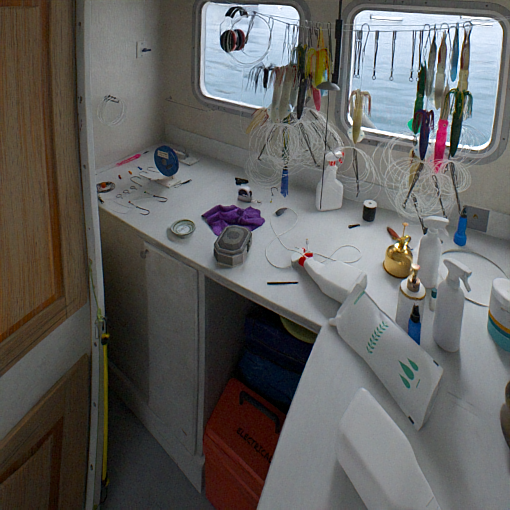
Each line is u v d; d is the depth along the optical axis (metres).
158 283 1.145
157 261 1.139
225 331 1.188
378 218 1.326
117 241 1.286
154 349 1.178
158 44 1.948
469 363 0.745
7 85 0.765
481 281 0.979
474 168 1.234
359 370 0.723
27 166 0.811
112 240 1.303
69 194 0.914
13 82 0.778
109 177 1.535
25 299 0.809
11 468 0.824
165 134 2.016
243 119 1.752
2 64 0.754
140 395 1.252
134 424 1.235
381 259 1.088
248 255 1.099
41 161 0.844
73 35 0.941
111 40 1.661
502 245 1.137
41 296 0.845
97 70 1.595
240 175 1.662
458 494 0.557
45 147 0.861
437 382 0.651
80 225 0.944
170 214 1.301
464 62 1.016
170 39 1.984
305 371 0.718
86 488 1.026
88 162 0.938
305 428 0.620
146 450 1.171
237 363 1.257
